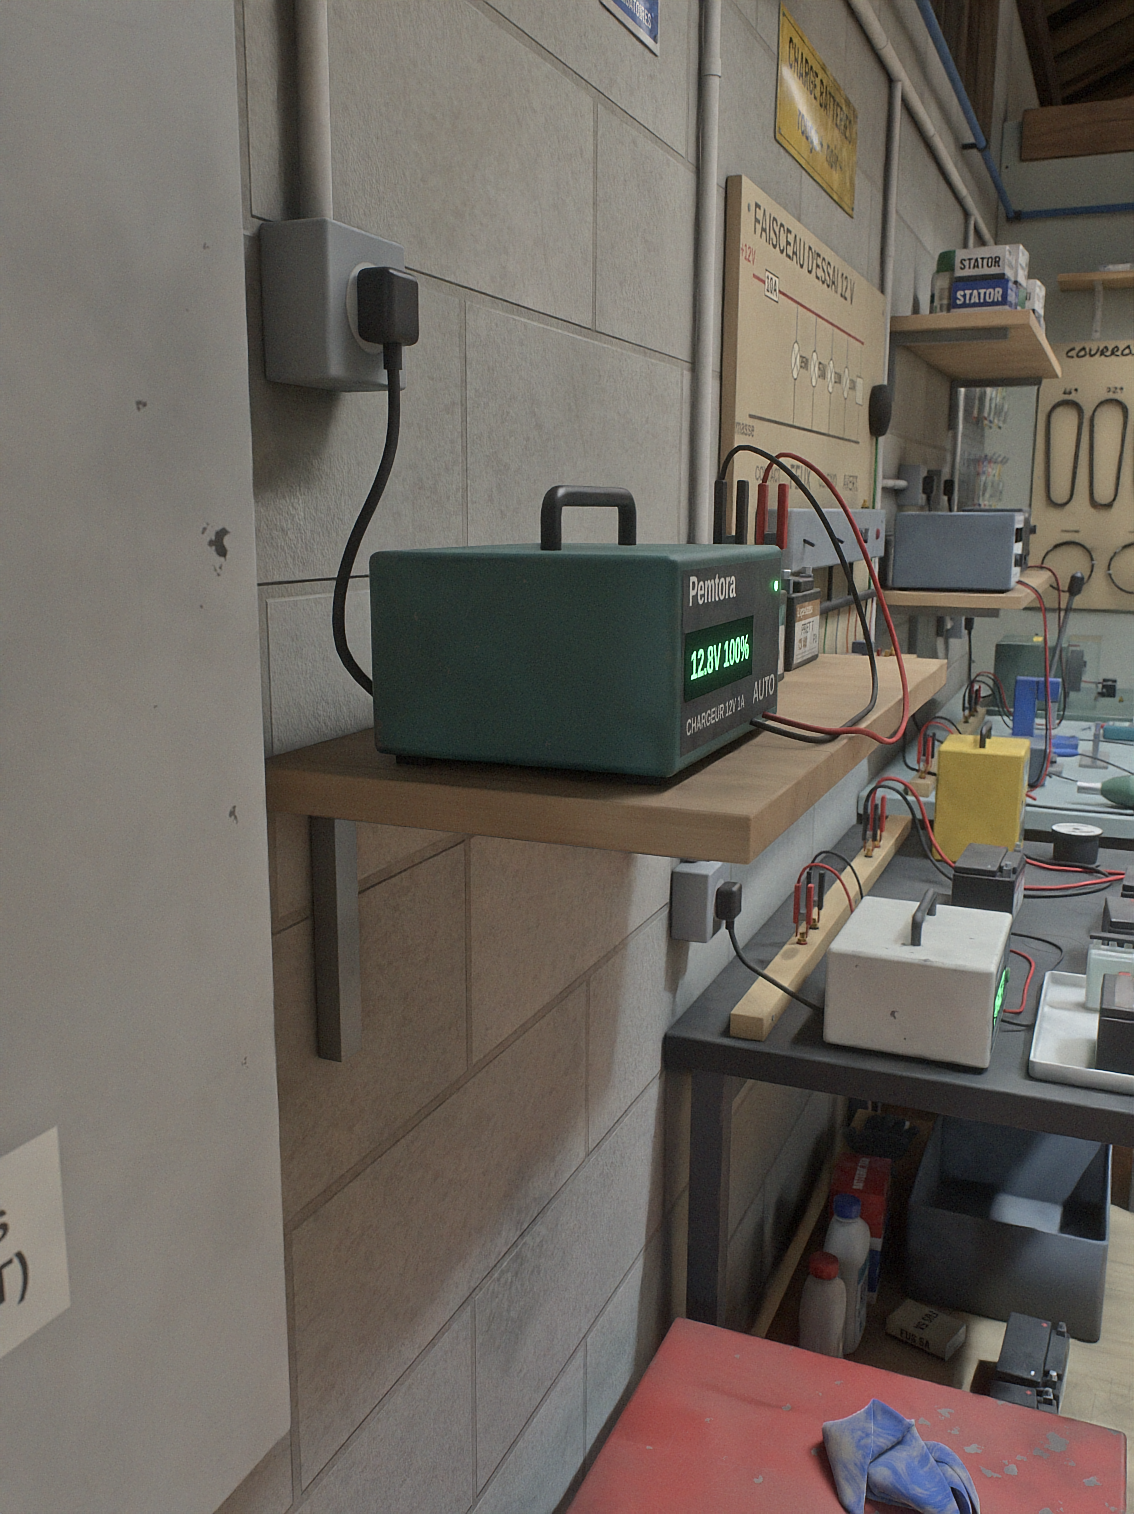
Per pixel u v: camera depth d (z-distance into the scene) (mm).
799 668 1190
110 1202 482
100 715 457
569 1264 1286
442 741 711
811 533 1695
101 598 453
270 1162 576
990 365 2959
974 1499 1190
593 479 1181
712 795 660
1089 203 3844
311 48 717
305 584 781
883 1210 2076
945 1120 2435
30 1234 446
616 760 672
